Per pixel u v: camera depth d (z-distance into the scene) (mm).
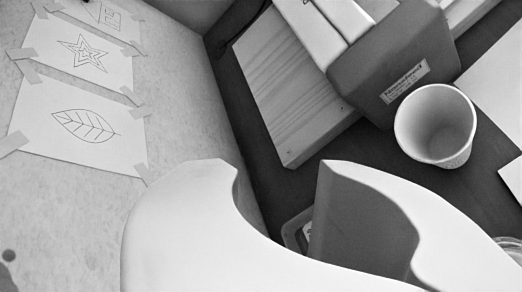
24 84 318
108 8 564
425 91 292
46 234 246
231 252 50
